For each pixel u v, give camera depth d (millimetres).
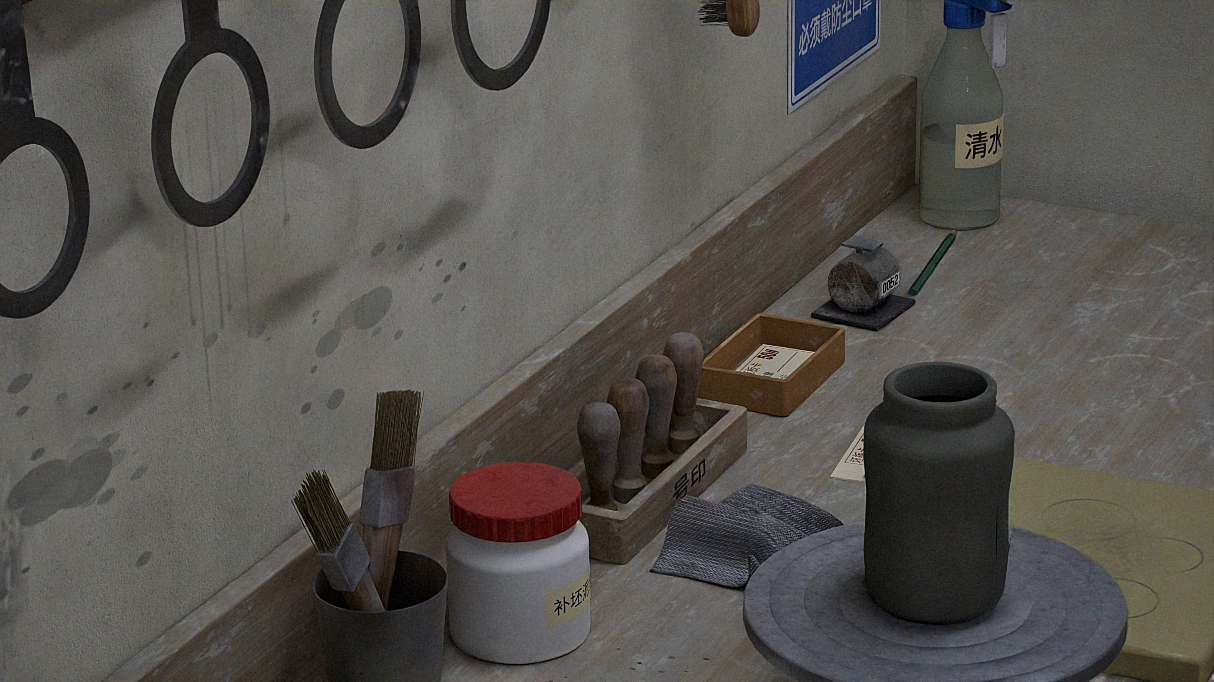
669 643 1867
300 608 1783
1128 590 1873
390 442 1735
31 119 1416
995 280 2425
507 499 1831
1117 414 2175
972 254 2480
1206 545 1929
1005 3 2442
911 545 1644
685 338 2074
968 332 2325
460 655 1858
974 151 2500
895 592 1661
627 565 1968
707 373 2197
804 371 2197
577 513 1839
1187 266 2445
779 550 1761
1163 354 2276
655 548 1990
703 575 1948
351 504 1833
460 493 1841
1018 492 2007
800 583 1721
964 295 2396
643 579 1949
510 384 1999
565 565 1829
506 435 1995
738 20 2104
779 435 2153
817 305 2383
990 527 1647
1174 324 2331
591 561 1974
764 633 1666
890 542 1652
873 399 2209
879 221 2557
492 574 1820
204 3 1533
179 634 1681
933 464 1619
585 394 2096
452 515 1839
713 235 2256
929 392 1675
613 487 2035
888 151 2570
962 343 2305
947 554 1642
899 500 1637
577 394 2084
